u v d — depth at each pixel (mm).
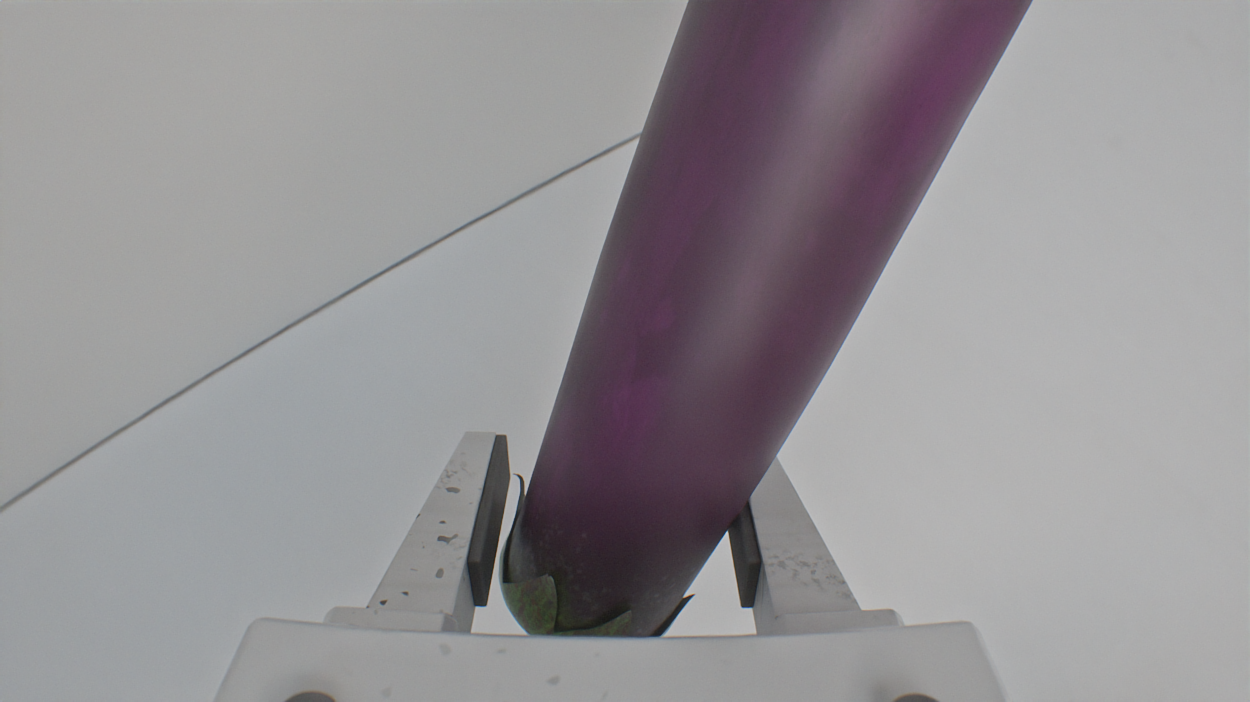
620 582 107
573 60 254
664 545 105
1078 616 286
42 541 307
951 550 295
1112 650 282
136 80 154
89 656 294
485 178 301
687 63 90
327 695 57
